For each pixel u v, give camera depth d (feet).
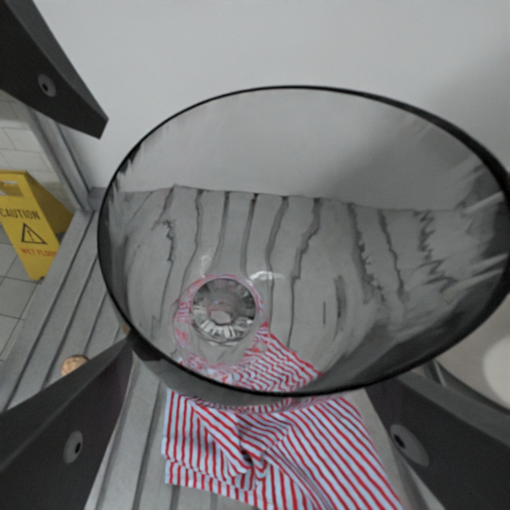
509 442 0.200
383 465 1.263
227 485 1.272
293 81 1.272
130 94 1.467
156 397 1.474
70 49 1.381
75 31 1.323
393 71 1.228
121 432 1.457
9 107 3.679
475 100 1.301
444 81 1.254
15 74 0.362
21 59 0.342
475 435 0.207
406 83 1.253
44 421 0.201
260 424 1.327
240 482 1.242
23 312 4.901
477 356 1.122
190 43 1.242
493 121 1.355
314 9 1.125
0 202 4.004
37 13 0.326
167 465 1.331
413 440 0.240
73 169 1.845
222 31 1.193
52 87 0.344
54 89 0.346
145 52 1.304
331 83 1.262
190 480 1.296
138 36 1.268
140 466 1.349
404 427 0.247
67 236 2.059
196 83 1.352
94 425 0.256
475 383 1.207
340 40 1.171
